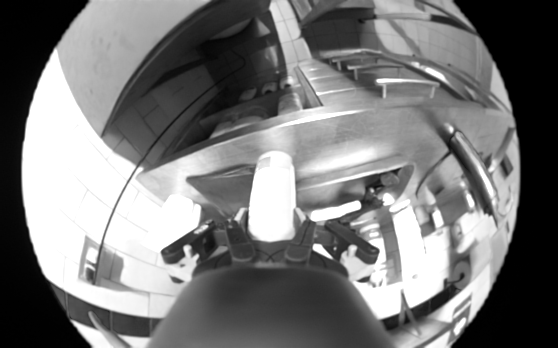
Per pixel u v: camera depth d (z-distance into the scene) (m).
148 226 0.332
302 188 0.223
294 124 0.168
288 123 0.169
